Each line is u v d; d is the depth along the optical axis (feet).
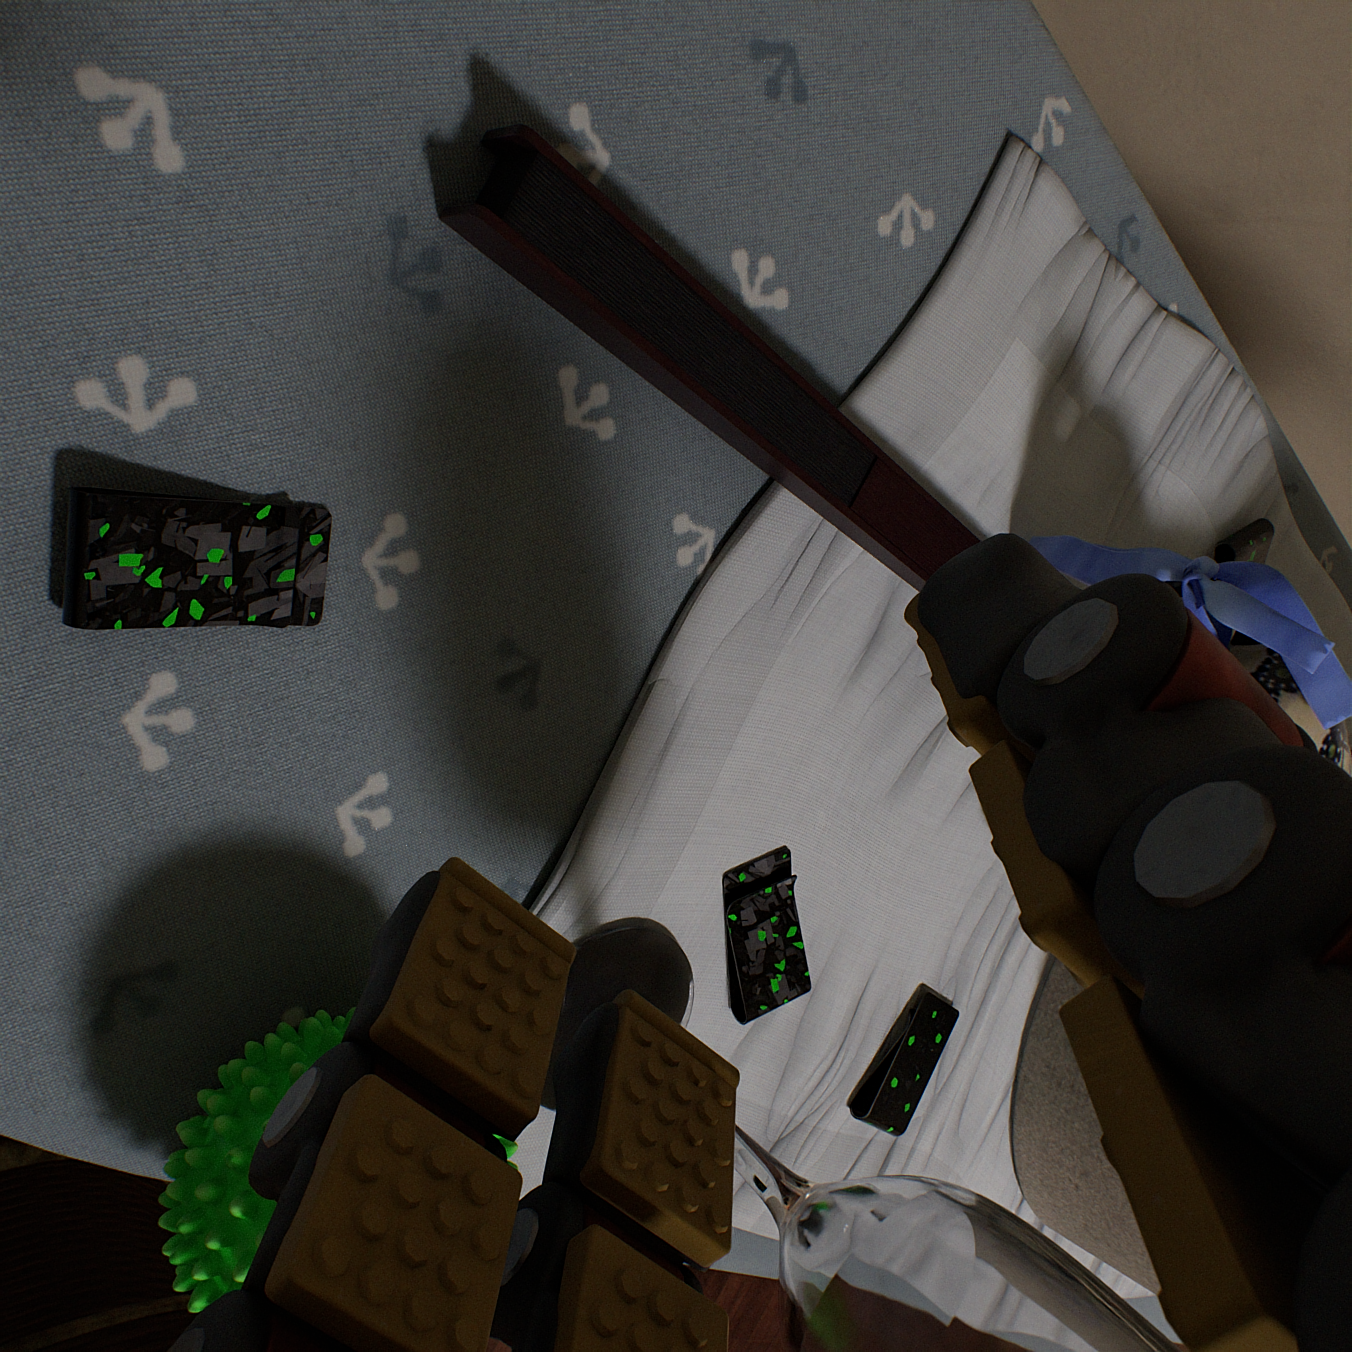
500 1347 5.302
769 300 0.989
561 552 0.945
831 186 0.993
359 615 0.862
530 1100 0.377
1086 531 1.323
